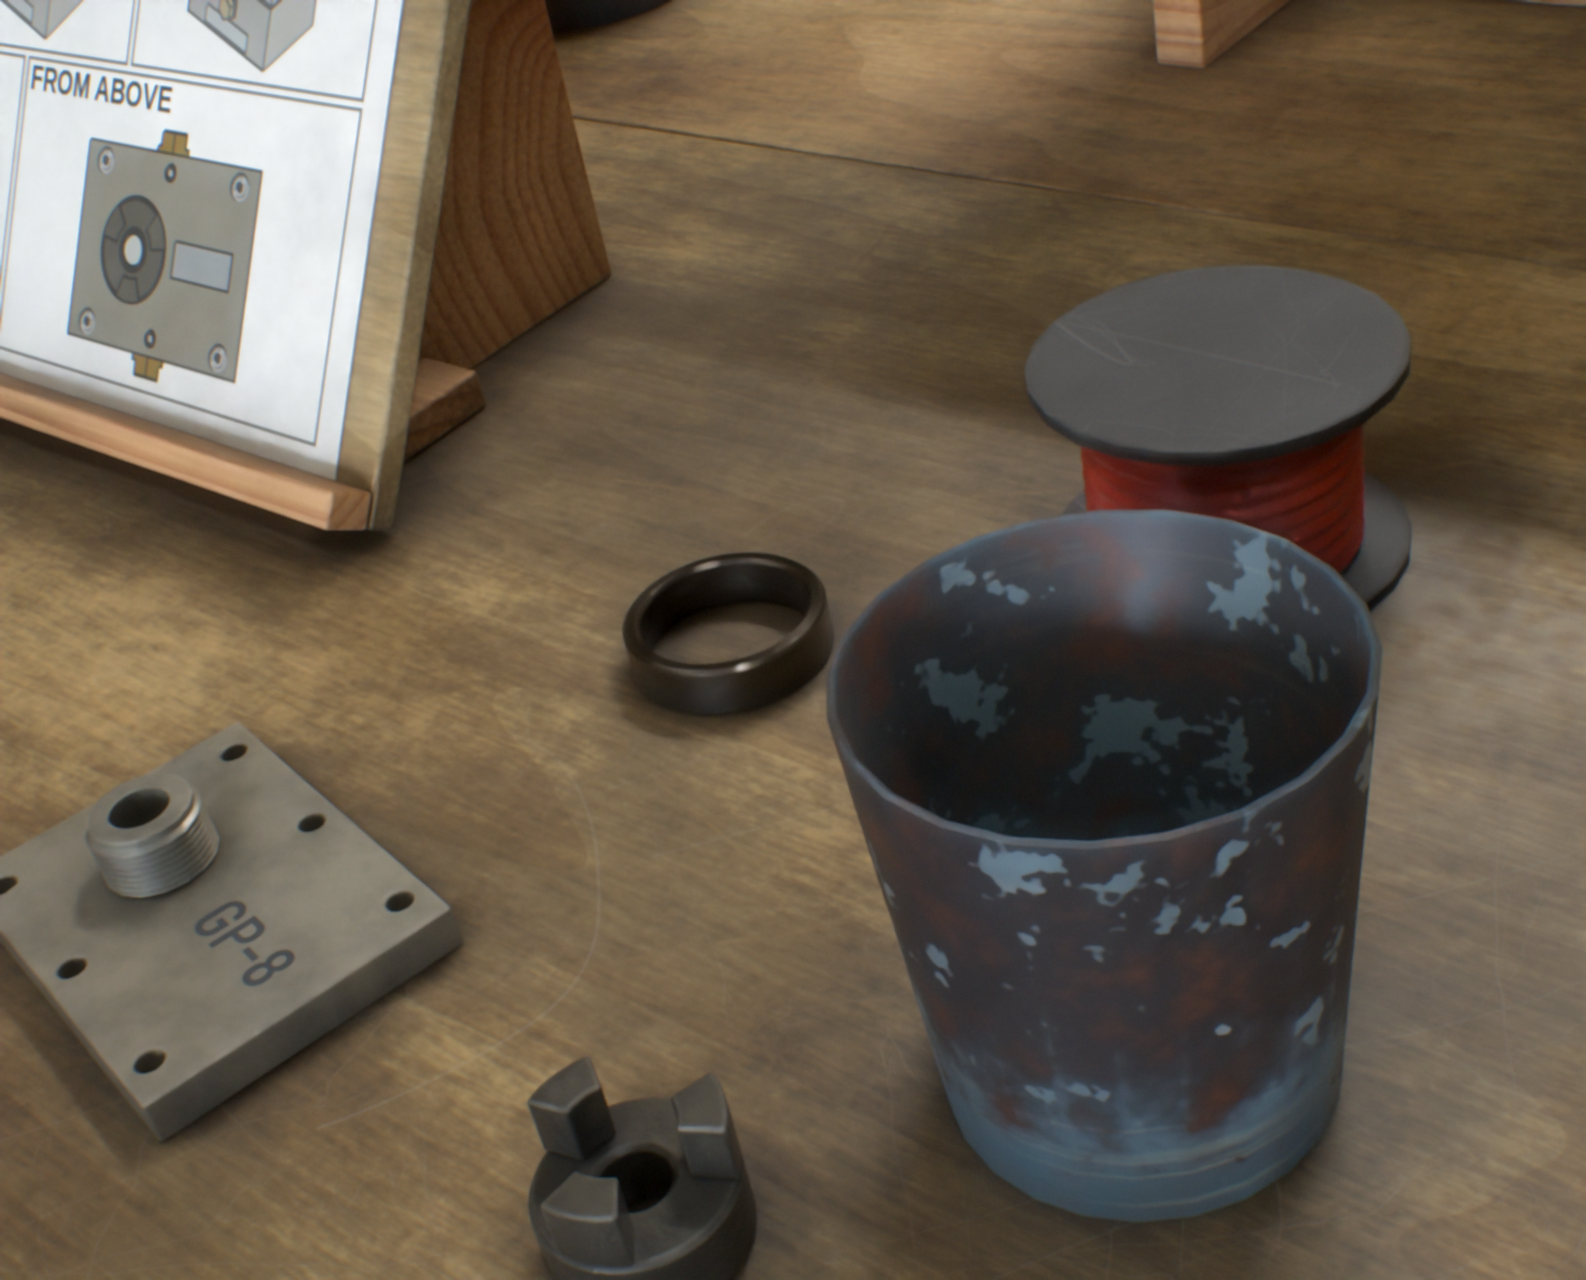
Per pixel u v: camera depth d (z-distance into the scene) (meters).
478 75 0.574
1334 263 0.563
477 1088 0.369
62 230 0.598
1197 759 0.349
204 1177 0.363
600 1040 0.374
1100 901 0.274
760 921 0.392
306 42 0.531
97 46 0.585
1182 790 0.354
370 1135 0.364
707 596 0.477
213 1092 0.374
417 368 0.580
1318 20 0.705
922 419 0.533
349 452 0.527
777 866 0.403
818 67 0.750
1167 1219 0.321
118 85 0.580
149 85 0.571
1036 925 0.281
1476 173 0.592
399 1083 0.374
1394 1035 0.343
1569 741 0.394
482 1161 0.355
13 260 0.614
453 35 0.505
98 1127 0.378
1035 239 0.606
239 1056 0.375
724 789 0.425
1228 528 0.322
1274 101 0.657
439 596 0.504
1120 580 0.335
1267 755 0.338
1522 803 0.382
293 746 0.464
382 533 0.533
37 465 0.599
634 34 0.814
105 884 0.419
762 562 0.471
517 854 0.420
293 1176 0.360
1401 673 0.418
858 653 0.317
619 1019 0.377
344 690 0.478
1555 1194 0.313
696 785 0.428
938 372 0.552
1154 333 0.446
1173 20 0.684
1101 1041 0.294
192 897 0.411
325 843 0.417
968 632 0.336
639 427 0.555
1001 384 0.541
